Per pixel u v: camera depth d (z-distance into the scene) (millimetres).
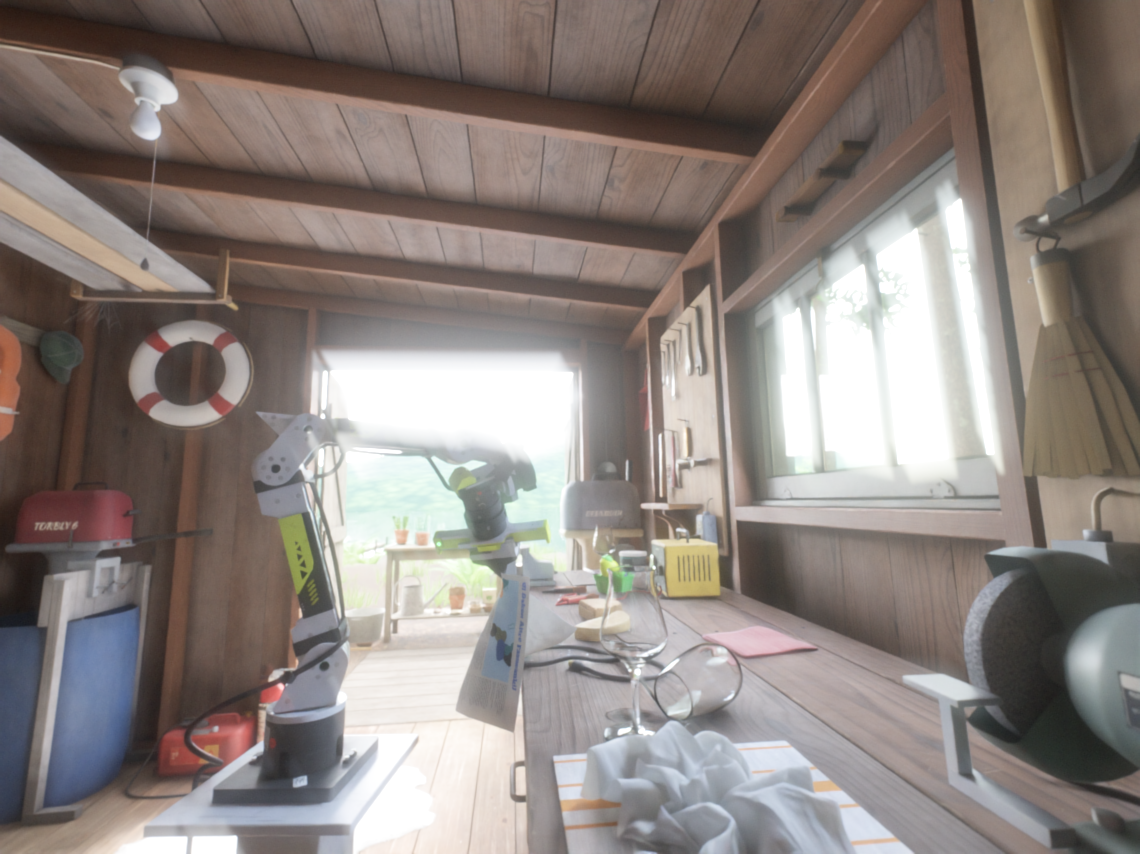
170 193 2169
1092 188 600
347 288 3017
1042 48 661
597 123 1484
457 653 4359
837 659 939
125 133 1814
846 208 1112
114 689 2431
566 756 591
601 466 3213
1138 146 559
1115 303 603
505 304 3055
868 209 1118
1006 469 747
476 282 2626
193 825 601
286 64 1413
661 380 2648
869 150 1168
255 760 704
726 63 1330
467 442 813
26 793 2155
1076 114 646
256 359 3109
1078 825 386
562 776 549
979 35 778
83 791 2313
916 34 1037
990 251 771
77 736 2294
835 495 1250
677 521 1985
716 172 1745
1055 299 640
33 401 2702
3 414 2452
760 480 1623
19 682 2209
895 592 1090
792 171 1483
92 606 2476
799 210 1385
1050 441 645
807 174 1408
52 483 2810
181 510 2868
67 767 2261
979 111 801
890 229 1071
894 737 635
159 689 2816
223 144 1822
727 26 1233
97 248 2050
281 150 1825
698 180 1793
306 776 667
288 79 1408
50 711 2213
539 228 2062
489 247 2386
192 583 2904
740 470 1658
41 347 2683
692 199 1902
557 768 565
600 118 1488
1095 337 623
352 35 1343
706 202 1913
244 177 1969
